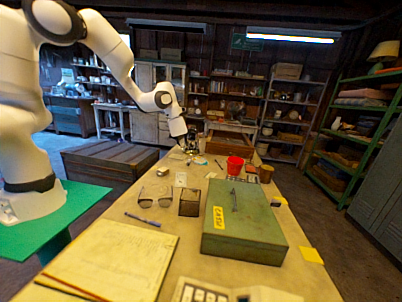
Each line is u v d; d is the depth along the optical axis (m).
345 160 1.922
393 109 1.411
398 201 1.256
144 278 0.354
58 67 3.394
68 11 0.381
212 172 0.917
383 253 1.319
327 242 1.386
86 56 3.351
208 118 2.885
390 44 1.687
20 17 0.377
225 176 0.891
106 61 0.529
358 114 2.227
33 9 0.344
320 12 2.339
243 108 2.969
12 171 0.453
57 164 2.175
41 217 0.519
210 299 0.310
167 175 0.832
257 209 0.514
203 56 2.994
